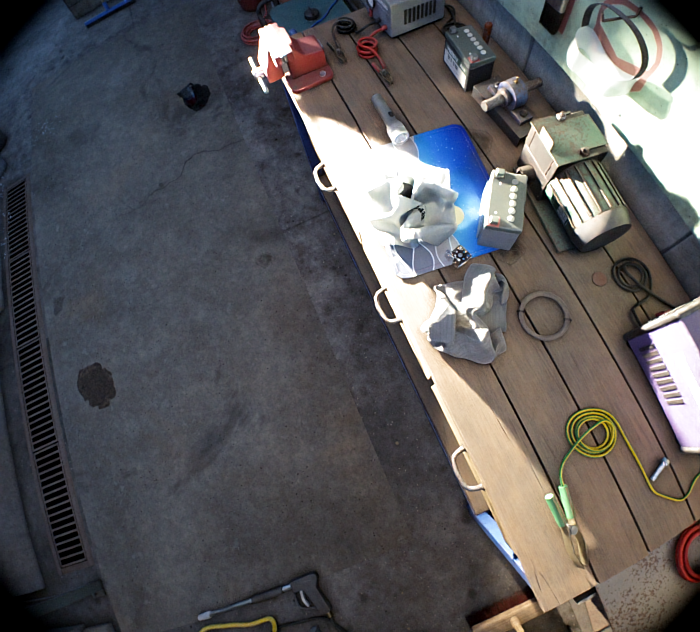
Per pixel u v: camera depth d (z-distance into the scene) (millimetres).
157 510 1606
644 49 551
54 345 1884
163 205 2028
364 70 1045
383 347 1690
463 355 784
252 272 1856
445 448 1367
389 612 1407
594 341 782
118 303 1900
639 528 676
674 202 688
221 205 1981
